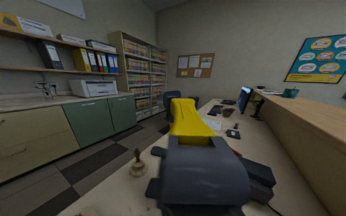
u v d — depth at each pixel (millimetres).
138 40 1777
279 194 370
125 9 1713
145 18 2064
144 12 2011
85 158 1245
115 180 399
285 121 707
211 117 1108
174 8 2038
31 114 897
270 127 896
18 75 1049
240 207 96
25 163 945
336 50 1301
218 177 81
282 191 381
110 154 1323
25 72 1078
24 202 800
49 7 1093
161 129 2016
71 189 902
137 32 2003
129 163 480
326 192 346
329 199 332
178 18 2064
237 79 1934
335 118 384
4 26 797
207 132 133
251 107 1598
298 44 1441
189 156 94
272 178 431
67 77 1354
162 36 2353
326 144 395
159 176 89
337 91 1416
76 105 1144
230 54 1855
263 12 1495
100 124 1426
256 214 312
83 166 1134
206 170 84
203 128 142
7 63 982
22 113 856
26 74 1087
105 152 1354
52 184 938
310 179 412
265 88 1780
